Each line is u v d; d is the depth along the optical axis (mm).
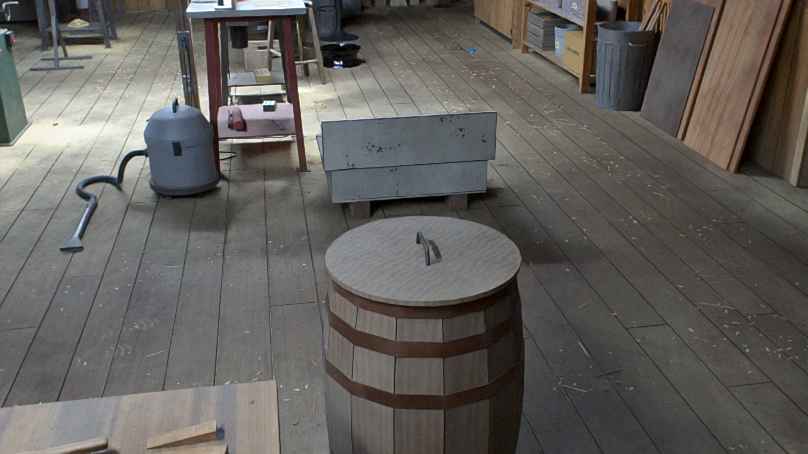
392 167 3858
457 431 1785
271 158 4756
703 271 3376
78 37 8329
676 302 3139
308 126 5354
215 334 2955
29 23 9167
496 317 1763
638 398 2574
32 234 3795
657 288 3245
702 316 3039
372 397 1775
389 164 3836
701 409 2519
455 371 1734
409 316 1693
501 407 1837
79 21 7866
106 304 3172
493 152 3900
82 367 2769
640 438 2394
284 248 3626
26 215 4008
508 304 1791
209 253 3584
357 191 3877
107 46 7799
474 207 4043
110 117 5604
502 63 7035
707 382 2650
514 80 6461
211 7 4206
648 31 5392
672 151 4806
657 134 5118
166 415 1504
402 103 5862
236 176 4489
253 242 3687
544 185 4313
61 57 7327
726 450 2341
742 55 4426
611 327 2973
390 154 3817
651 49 5513
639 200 4104
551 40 6881
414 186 3916
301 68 6740
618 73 5508
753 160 4626
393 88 6262
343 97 6028
